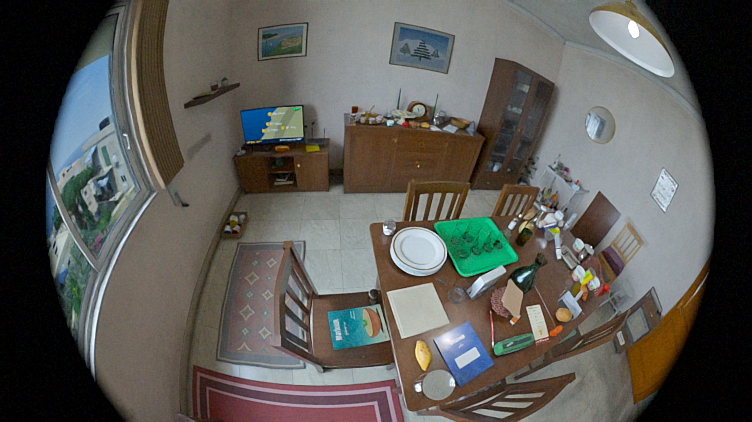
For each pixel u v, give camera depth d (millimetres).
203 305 1178
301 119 2019
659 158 700
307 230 2000
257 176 2157
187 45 780
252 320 1218
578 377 805
